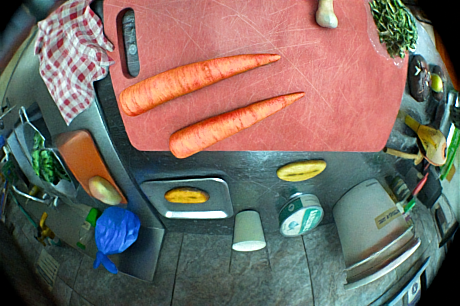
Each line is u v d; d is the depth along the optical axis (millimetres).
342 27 91
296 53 122
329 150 191
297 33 109
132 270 287
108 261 239
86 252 297
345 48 105
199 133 157
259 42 120
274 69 136
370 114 147
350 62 114
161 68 140
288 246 348
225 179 253
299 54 122
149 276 281
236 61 118
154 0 91
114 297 214
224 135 158
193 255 353
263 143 191
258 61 119
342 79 129
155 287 268
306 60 125
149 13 101
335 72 126
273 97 151
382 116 144
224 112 169
